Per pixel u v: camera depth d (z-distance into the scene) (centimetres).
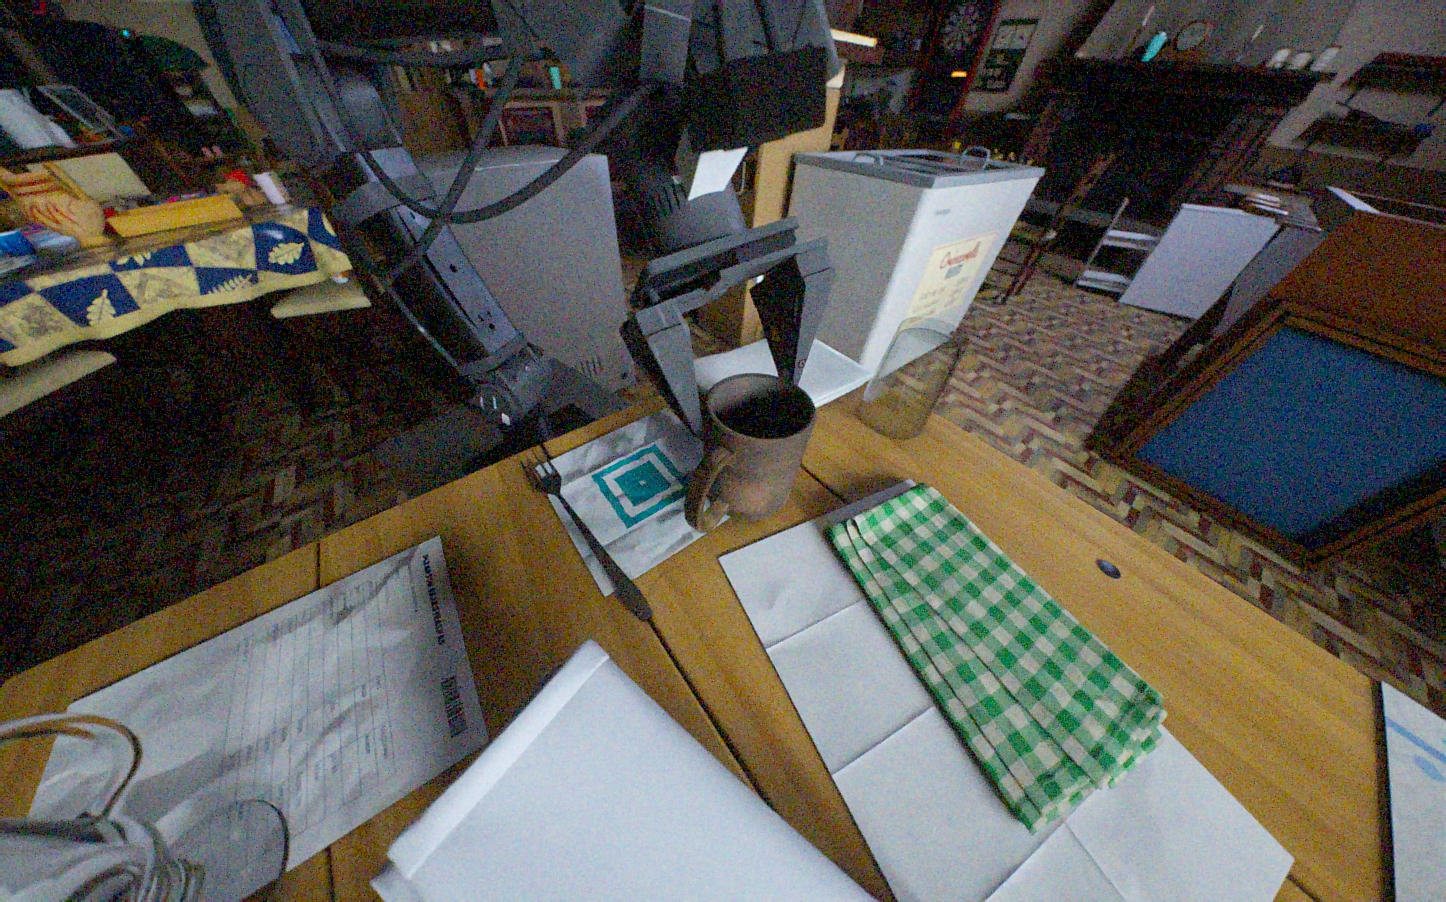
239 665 21.4
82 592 94.6
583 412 55.2
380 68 25.1
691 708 21.1
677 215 19.3
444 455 49.8
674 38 15.1
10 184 74.9
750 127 12.0
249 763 18.1
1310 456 102.4
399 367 178.5
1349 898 14.8
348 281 138.5
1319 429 99.6
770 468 24.7
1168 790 18.0
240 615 23.7
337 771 18.2
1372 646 90.6
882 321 136.6
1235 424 113.3
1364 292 86.7
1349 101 217.8
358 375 173.5
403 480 46.6
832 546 28.7
